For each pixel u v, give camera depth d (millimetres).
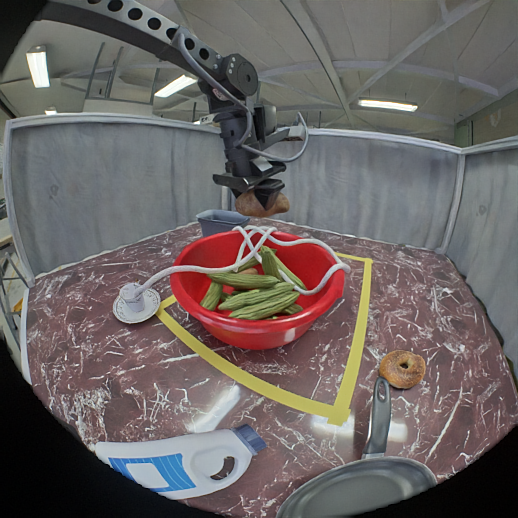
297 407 165
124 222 560
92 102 1127
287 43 1971
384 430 82
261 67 2765
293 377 227
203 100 4021
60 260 273
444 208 703
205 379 194
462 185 619
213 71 180
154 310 299
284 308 365
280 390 198
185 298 238
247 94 234
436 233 734
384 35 1392
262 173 269
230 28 1541
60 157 254
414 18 887
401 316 364
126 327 234
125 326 235
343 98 3612
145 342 223
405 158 758
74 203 341
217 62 179
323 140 928
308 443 96
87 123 329
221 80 212
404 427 85
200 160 925
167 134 697
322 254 459
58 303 151
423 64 1677
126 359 161
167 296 381
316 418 142
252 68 227
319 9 1186
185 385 169
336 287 311
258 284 387
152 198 691
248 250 565
